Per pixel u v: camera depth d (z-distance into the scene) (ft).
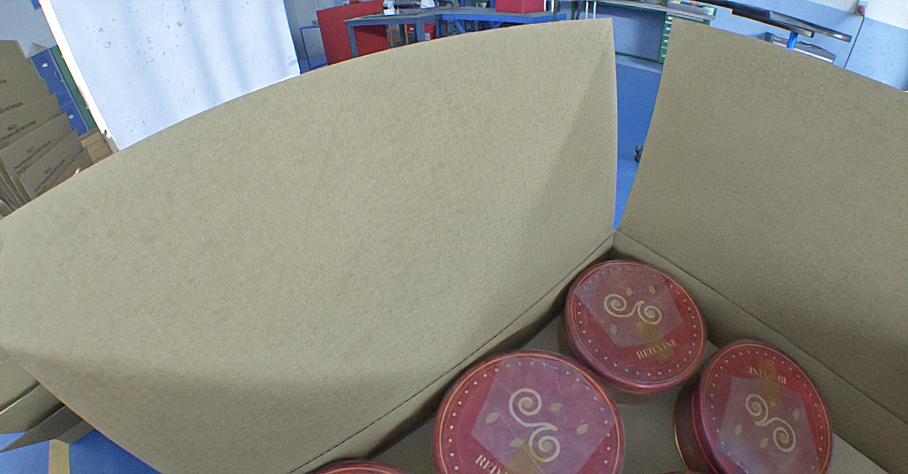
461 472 0.713
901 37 4.291
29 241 0.269
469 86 0.675
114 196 0.348
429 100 0.630
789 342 0.771
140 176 0.367
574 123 0.932
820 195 0.600
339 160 0.561
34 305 0.282
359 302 0.674
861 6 4.771
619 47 12.249
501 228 0.870
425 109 0.632
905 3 3.826
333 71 0.505
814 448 0.510
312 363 0.644
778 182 0.704
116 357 0.385
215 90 2.487
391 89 0.577
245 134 0.452
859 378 0.551
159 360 0.439
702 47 0.753
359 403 0.761
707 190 0.923
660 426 0.861
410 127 0.625
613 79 1.004
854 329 0.562
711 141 0.852
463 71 0.655
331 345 0.661
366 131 0.575
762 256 0.812
